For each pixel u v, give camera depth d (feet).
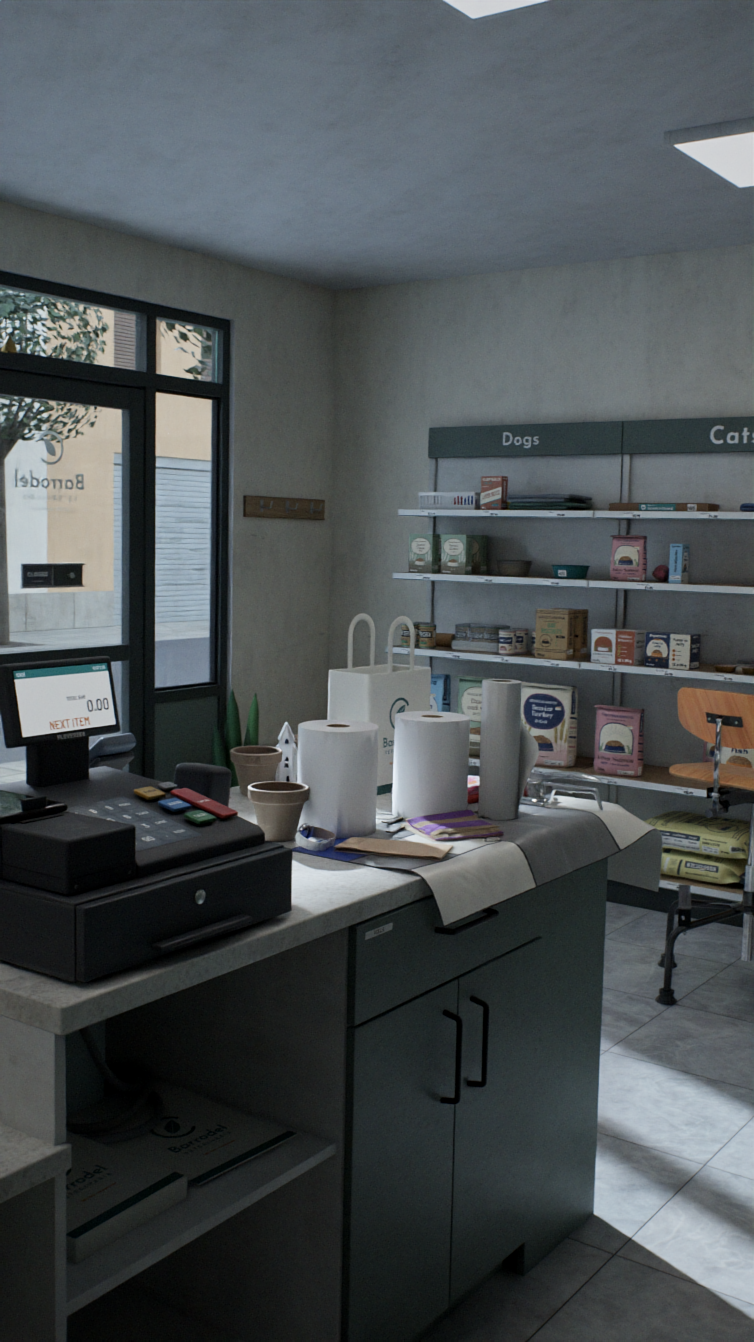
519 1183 8.495
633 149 13.463
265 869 6.273
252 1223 7.345
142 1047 7.762
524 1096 8.459
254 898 6.223
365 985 6.894
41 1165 5.187
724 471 17.906
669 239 17.451
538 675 19.788
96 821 5.804
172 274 18.579
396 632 21.385
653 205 15.697
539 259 18.878
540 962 8.499
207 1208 6.241
